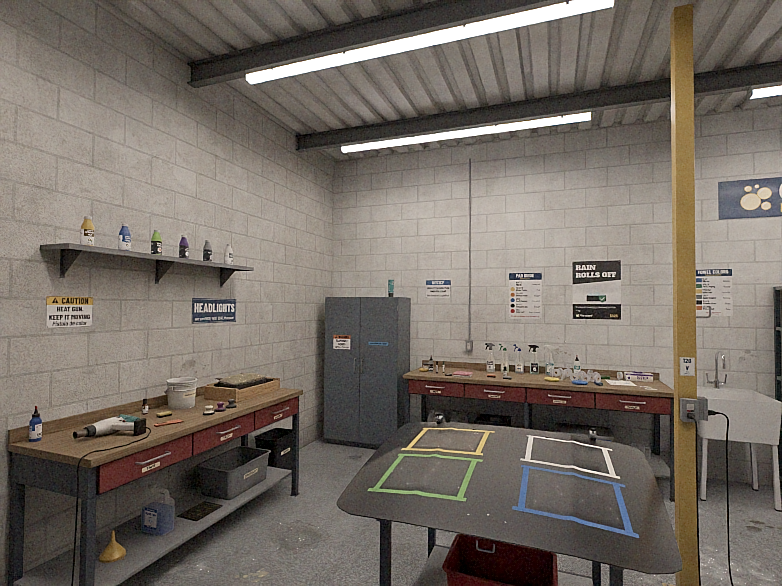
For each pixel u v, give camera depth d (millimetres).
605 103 3659
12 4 2238
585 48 3142
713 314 4054
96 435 2298
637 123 4327
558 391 3867
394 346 4683
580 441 2332
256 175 4080
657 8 2717
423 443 2317
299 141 4736
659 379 4167
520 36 3008
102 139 2684
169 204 3153
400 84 3667
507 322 4723
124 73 2823
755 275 3952
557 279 4553
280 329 4434
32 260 2322
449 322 4953
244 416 2985
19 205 2266
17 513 2184
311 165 5011
